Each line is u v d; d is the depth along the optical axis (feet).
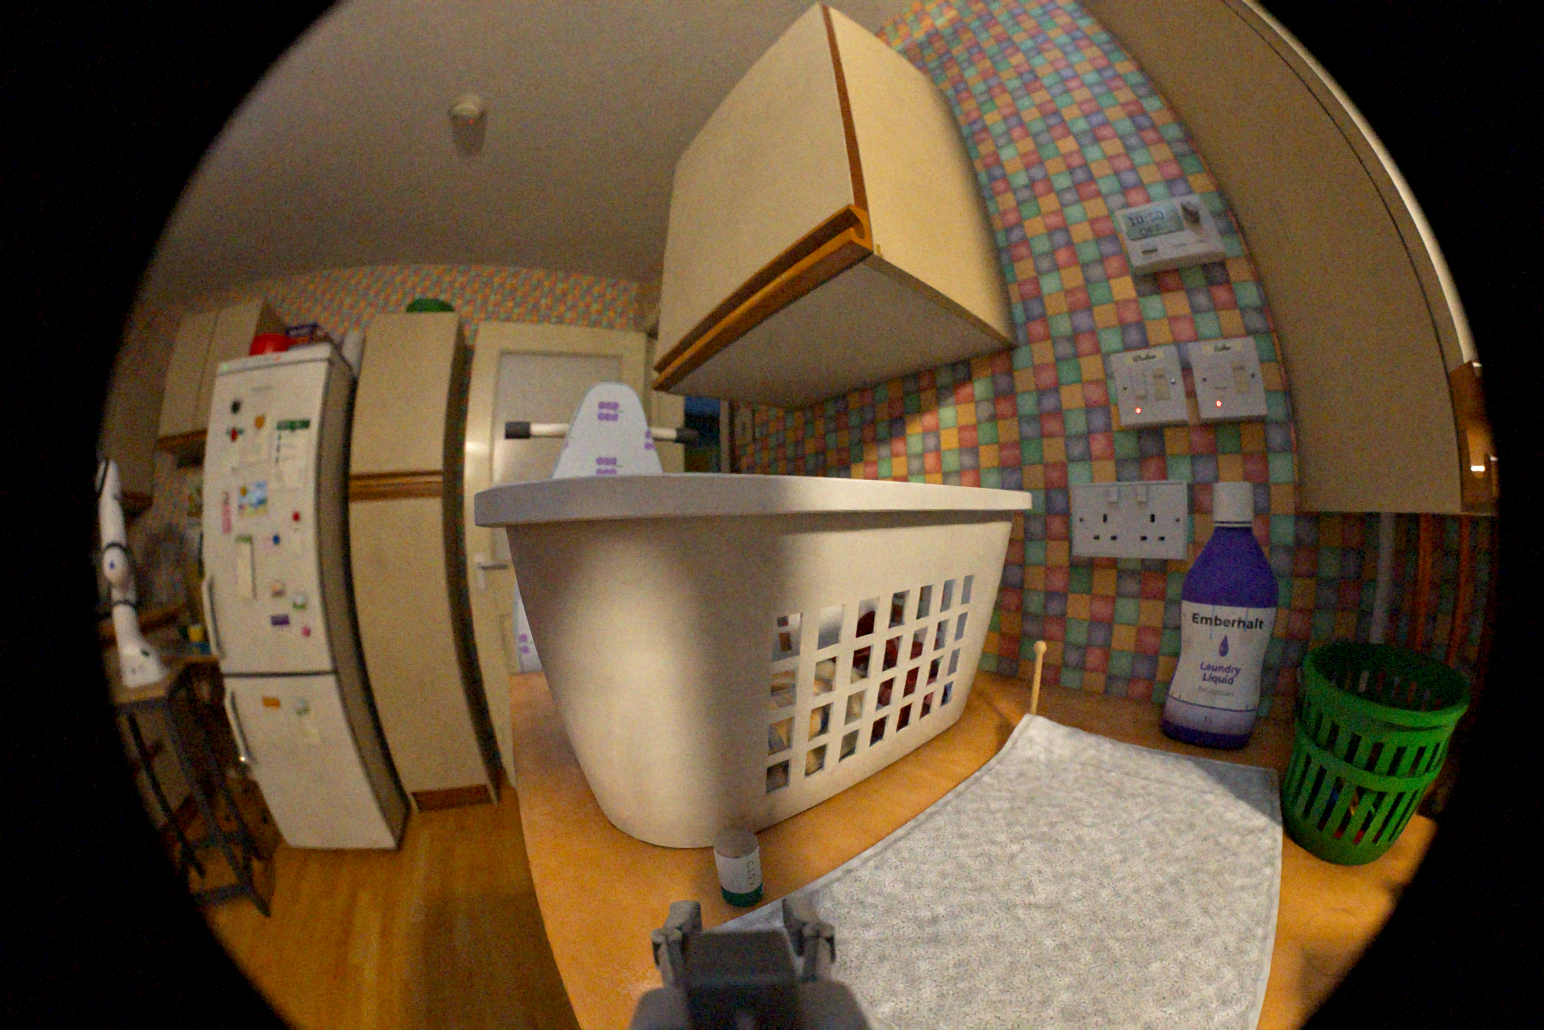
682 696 0.693
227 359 1.488
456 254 4.044
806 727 0.889
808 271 1.155
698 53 1.999
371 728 2.980
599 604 0.620
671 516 0.579
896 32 1.631
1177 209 0.829
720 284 1.644
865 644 0.955
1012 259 1.563
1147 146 0.847
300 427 2.102
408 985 0.997
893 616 2.345
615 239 4.885
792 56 1.129
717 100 2.650
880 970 0.442
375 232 2.744
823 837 0.848
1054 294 1.441
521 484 0.519
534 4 0.942
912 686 1.364
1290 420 0.727
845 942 0.516
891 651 1.585
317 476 2.347
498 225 3.803
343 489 3.015
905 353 1.828
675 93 2.470
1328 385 0.397
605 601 0.620
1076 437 1.474
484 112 1.902
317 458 2.319
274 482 1.927
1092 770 0.902
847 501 0.759
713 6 1.473
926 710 1.321
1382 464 0.214
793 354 1.852
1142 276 1.102
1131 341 1.212
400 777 3.206
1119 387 1.219
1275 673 0.787
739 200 1.508
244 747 1.291
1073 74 0.928
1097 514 1.353
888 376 2.177
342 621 2.805
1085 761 0.954
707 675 0.712
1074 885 0.530
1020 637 1.728
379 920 1.474
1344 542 0.570
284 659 1.956
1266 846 0.340
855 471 2.529
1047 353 1.525
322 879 1.430
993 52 1.192
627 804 0.755
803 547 0.792
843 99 0.984
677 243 2.084
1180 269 0.959
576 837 0.777
